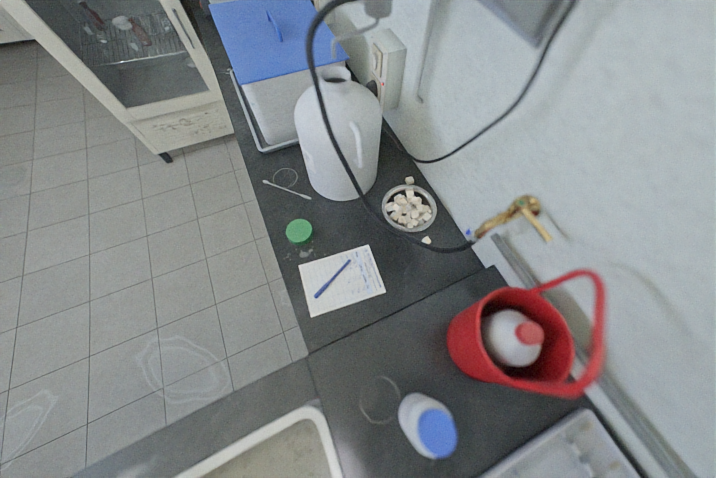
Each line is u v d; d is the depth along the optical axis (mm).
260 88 786
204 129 1862
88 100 2236
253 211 1827
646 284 424
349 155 700
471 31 548
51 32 1222
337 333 706
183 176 1936
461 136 693
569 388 330
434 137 808
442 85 688
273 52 818
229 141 2100
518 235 634
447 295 712
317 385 608
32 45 2504
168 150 1881
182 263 1646
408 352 646
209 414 578
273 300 1566
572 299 559
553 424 592
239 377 1384
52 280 1578
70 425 1286
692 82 310
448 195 854
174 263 1644
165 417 1303
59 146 2013
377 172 950
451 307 698
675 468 466
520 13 378
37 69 2368
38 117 2129
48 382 1358
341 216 865
